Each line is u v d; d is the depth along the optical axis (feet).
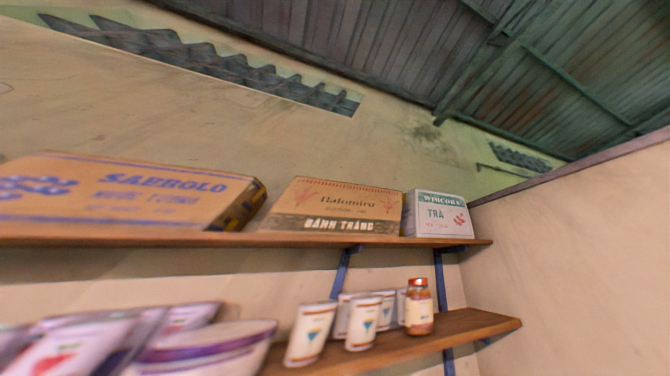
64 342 0.796
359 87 5.838
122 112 2.186
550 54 6.405
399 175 3.559
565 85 7.537
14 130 1.669
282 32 4.931
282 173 2.515
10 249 1.239
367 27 5.067
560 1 3.335
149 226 1.128
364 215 1.842
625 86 7.949
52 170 1.138
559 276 1.614
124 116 2.164
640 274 1.242
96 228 1.009
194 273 1.517
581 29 6.021
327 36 5.082
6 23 2.359
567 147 10.608
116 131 2.016
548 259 1.737
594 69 7.104
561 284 1.580
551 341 1.490
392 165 3.689
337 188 1.931
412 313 1.489
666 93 8.624
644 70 7.486
